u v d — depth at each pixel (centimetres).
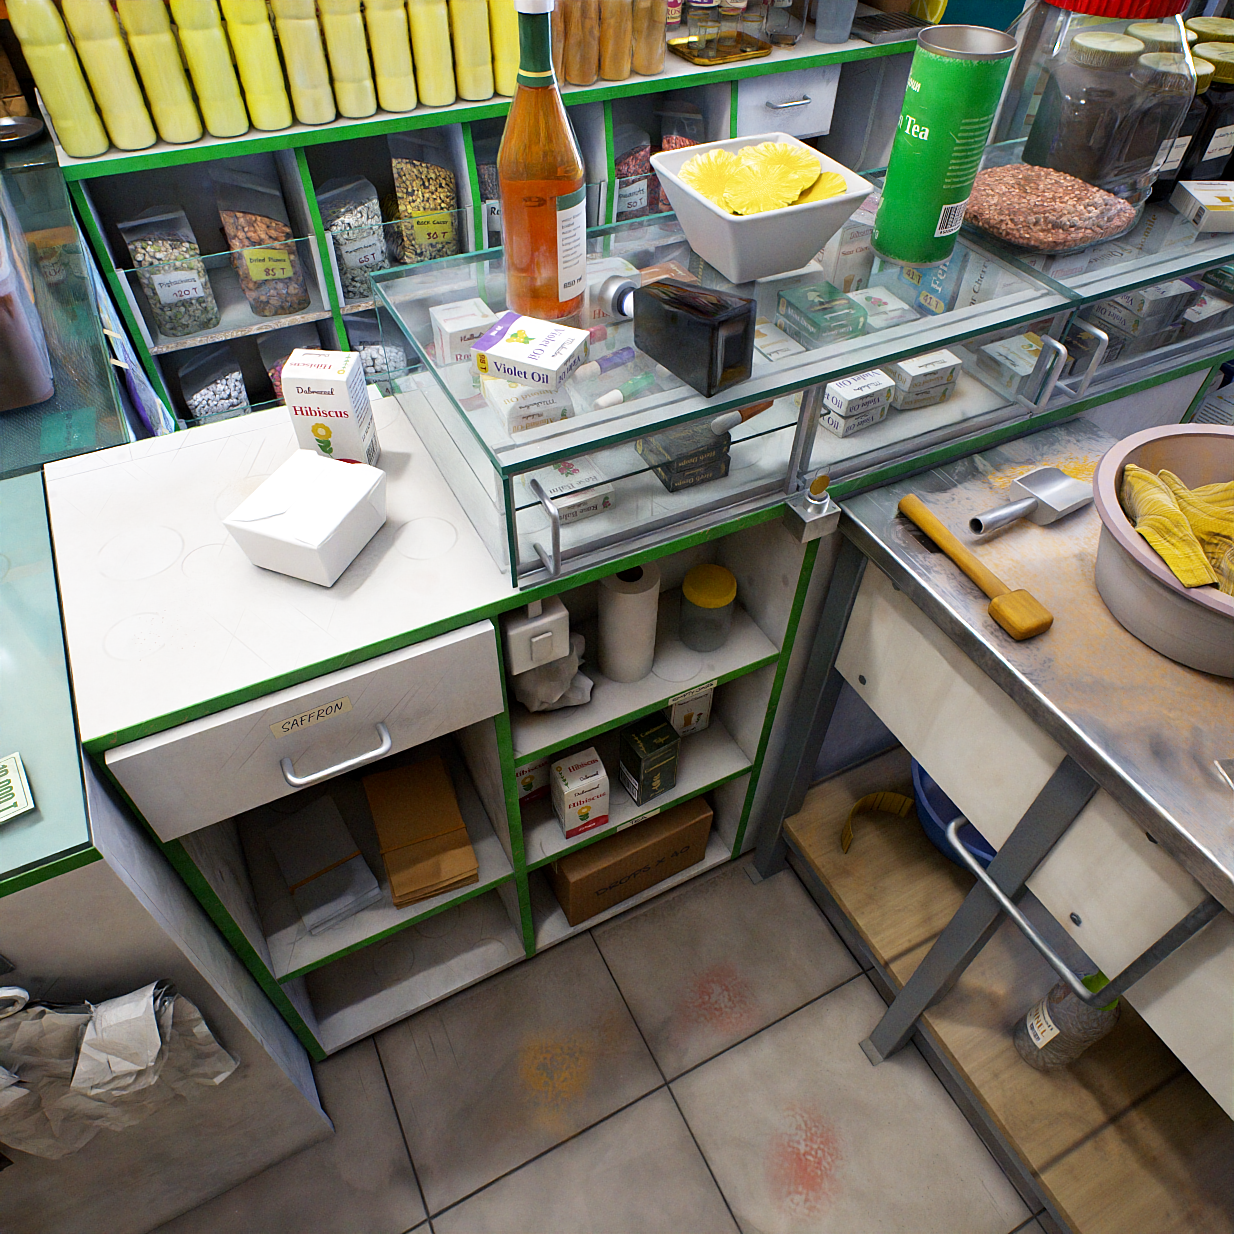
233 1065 99.5
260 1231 129.0
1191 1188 115.6
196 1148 117.3
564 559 91.5
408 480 100.5
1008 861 99.8
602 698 116.2
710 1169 135.5
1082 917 93.1
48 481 99.2
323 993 146.6
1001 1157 137.0
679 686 117.7
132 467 101.2
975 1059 125.6
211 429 106.4
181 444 104.3
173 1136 111.8
